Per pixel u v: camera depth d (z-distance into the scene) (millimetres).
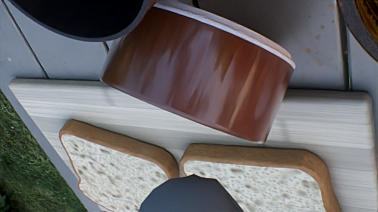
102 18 188
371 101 235
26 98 376
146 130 333
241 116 186
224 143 304
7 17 325
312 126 258
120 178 376
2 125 2222
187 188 55
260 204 314
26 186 2618
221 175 308
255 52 183
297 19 225
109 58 202
